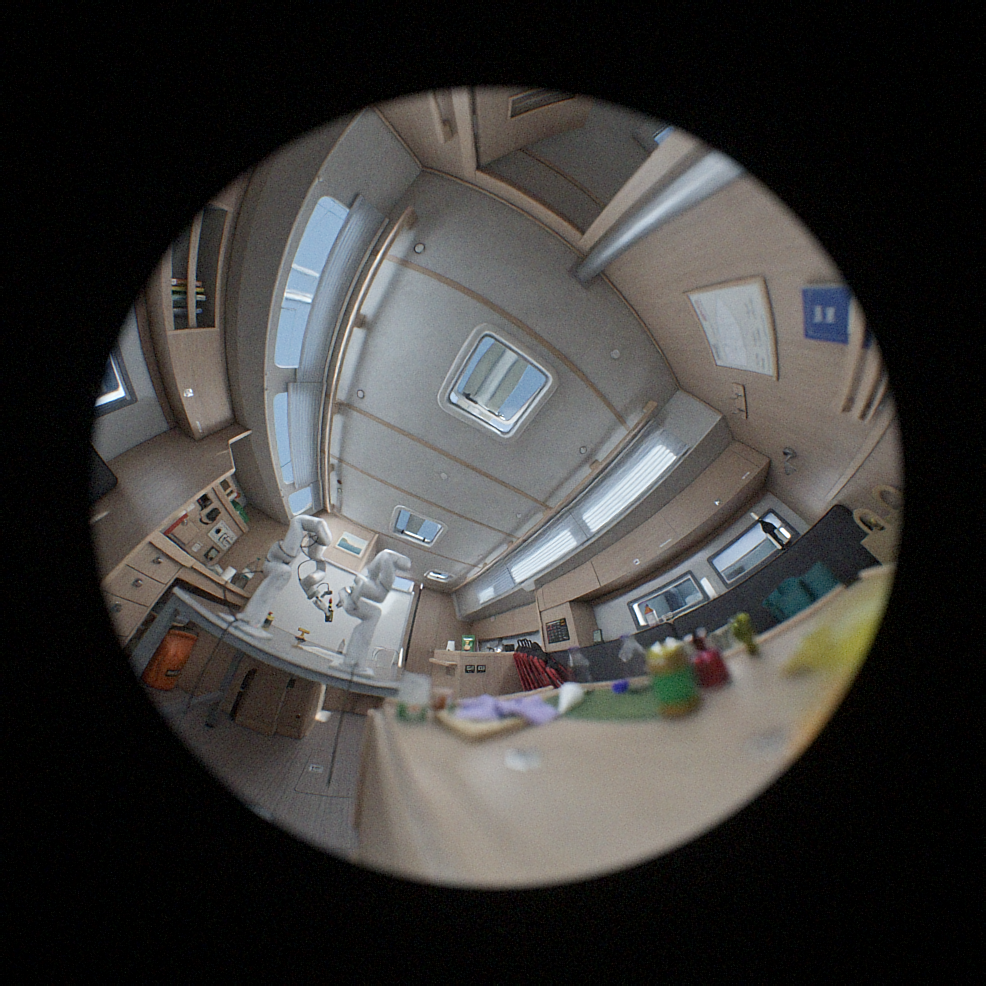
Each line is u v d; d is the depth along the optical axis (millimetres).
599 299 568
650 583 1087
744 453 544
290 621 632
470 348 757
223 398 332
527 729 193
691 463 803
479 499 1432
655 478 939
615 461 1180
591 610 1389
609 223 205
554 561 1496
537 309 636
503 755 114
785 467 275
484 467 1240
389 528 1667
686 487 875
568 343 739
